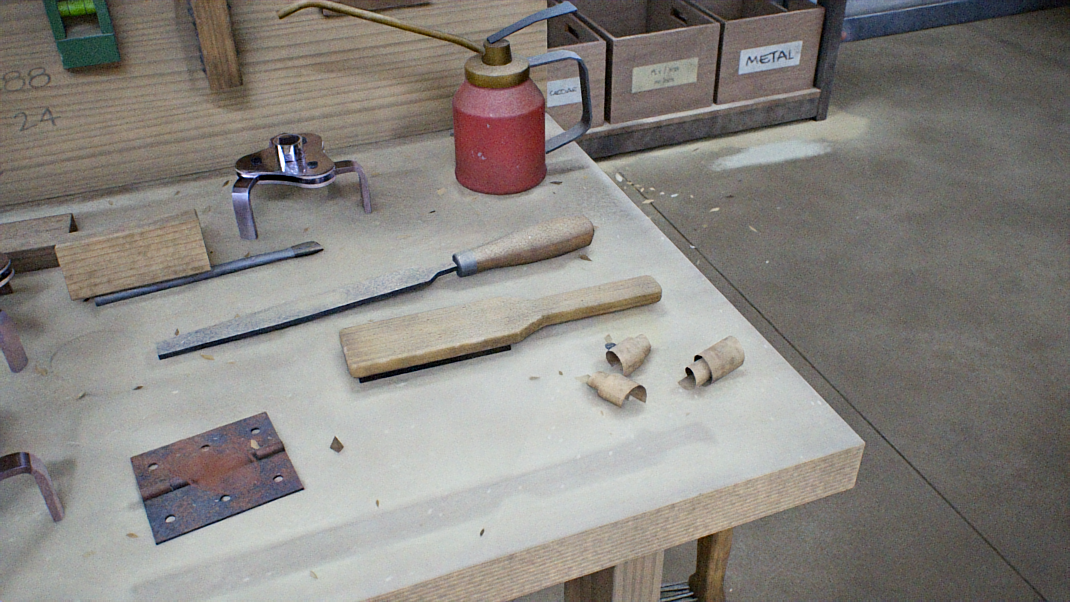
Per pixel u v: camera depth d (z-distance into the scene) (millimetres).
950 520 1608
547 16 728
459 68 839
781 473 519
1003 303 2114
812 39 2746
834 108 2966
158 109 764
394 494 505
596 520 489
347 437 541
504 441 537
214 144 796
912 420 1809
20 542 481
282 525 488
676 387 573
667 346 605
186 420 554
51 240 682
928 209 2453
